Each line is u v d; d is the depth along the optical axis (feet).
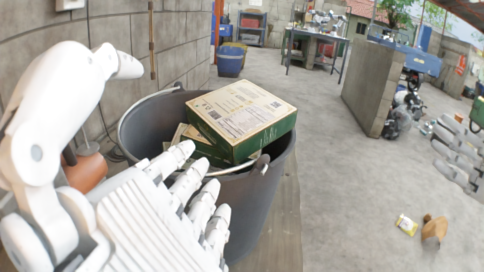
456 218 4.073
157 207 0.257
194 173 0.519
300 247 1.489
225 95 1.210
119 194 0.207
